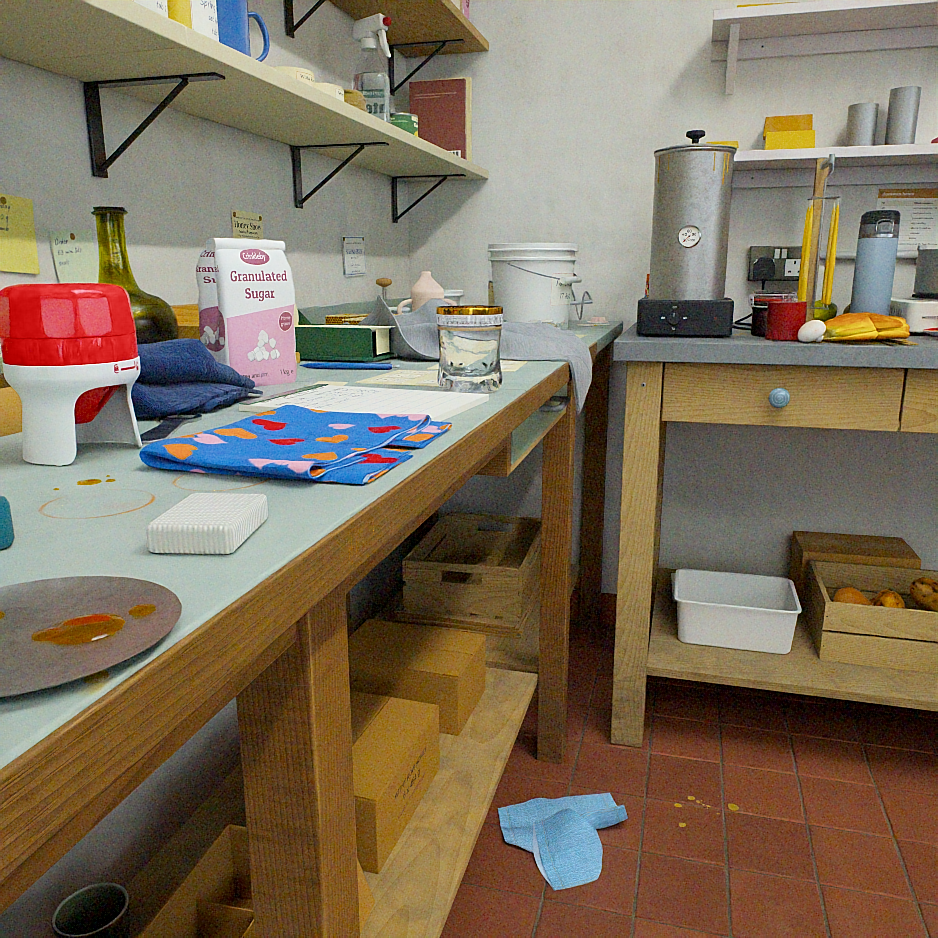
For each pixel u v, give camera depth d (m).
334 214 1.802
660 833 1.499
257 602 0.350
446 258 2.262
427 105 2.057
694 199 1.567
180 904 0.953
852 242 1.980
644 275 2.129
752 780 1.654
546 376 1.049
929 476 2.056
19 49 0.892
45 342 0.541
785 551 2.199
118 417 0.633
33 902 1.053
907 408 1.466
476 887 1.369
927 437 2.036
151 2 0.875
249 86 1.074
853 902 1.334
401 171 2.001
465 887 1.369
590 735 1.814
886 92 1.888
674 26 1.975
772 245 2.030
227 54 0.958
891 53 1.868
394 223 2.160
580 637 2.299
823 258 1.989
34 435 0.566
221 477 0.535
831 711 1.910
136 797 1.246
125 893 0.977
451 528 2.246
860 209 1.959
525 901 1.338
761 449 2.152
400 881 1.115
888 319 1.454
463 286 2.267
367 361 1.189
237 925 0.979
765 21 1.785
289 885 0.533
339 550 0.431
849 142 1.850
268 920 0.546
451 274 2.268
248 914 0.971
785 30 1.853
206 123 1.316
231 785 1.324
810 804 1.578
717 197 1.571
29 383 0.549
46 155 0.999
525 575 1.883
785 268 1.996
